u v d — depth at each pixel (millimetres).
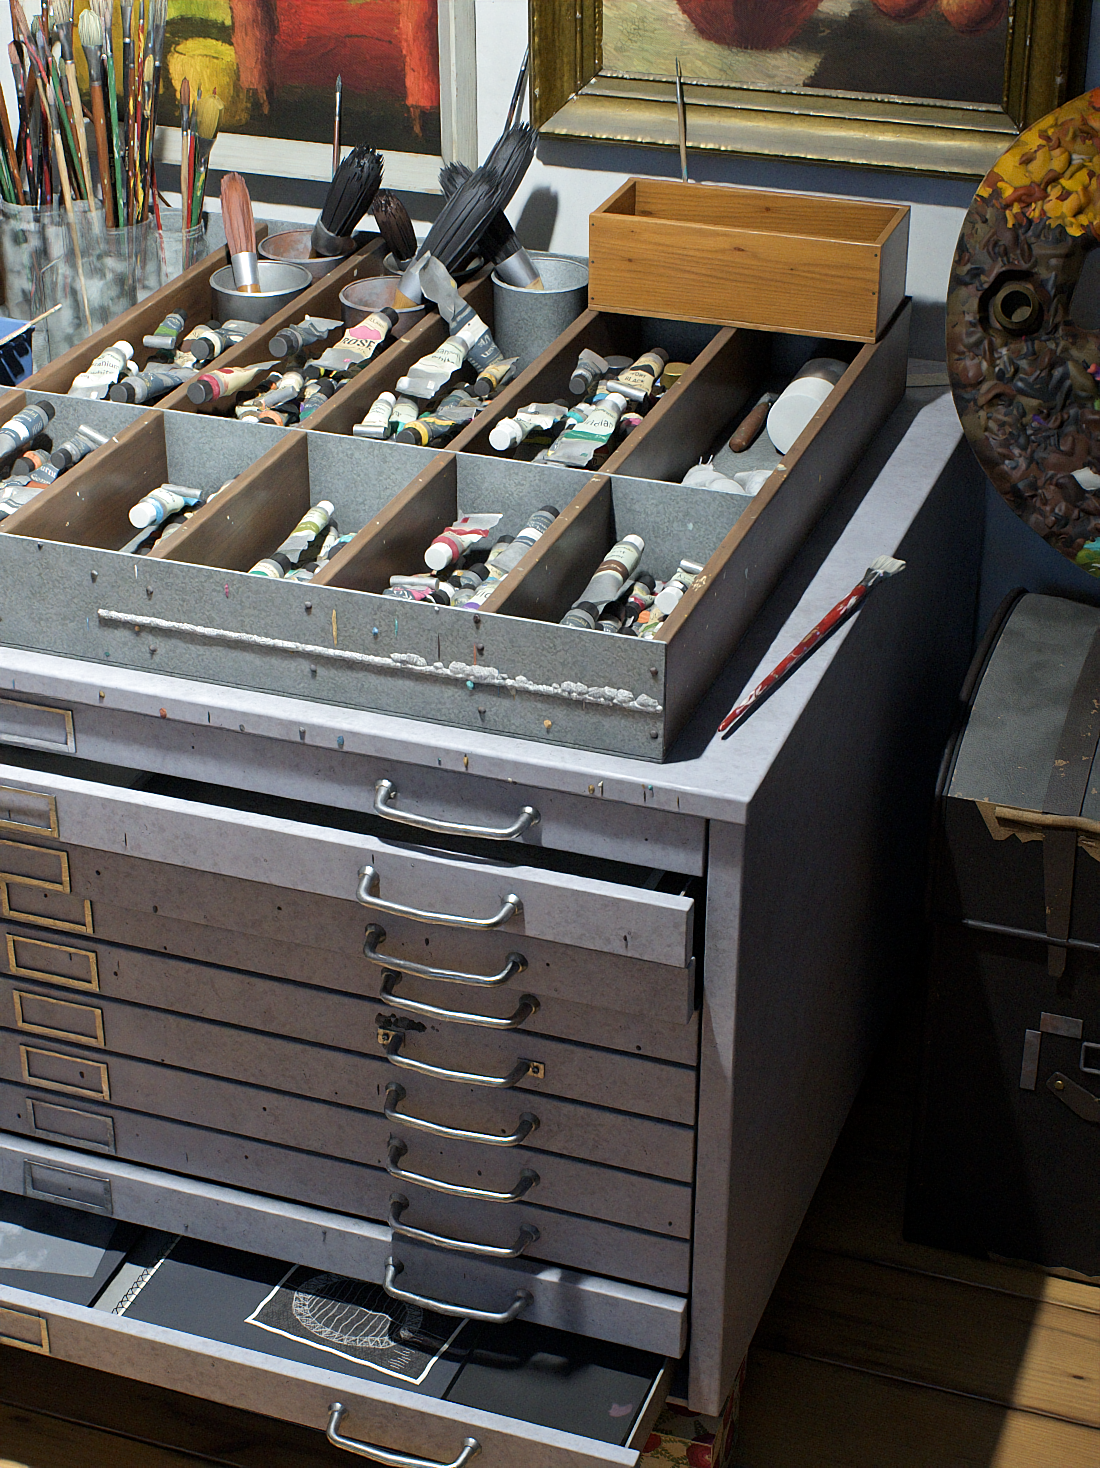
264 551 2167
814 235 2370
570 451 2179
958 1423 2332
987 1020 2391
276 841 1988
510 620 1893
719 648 2009
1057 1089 2396
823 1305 2468
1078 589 2734
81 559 2000
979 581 2770
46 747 2069
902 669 2386
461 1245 2122
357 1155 2162
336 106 2723
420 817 1938
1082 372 2425
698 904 1974
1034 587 2751
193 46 2765
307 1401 2121
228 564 2104
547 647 1892
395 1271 2175
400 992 2064
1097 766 2278
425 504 2121
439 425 2241
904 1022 2871
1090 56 2477
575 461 2163
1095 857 2264
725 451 2408
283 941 2081
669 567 2150
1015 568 2748
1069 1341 2426
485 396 2387
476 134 2724
